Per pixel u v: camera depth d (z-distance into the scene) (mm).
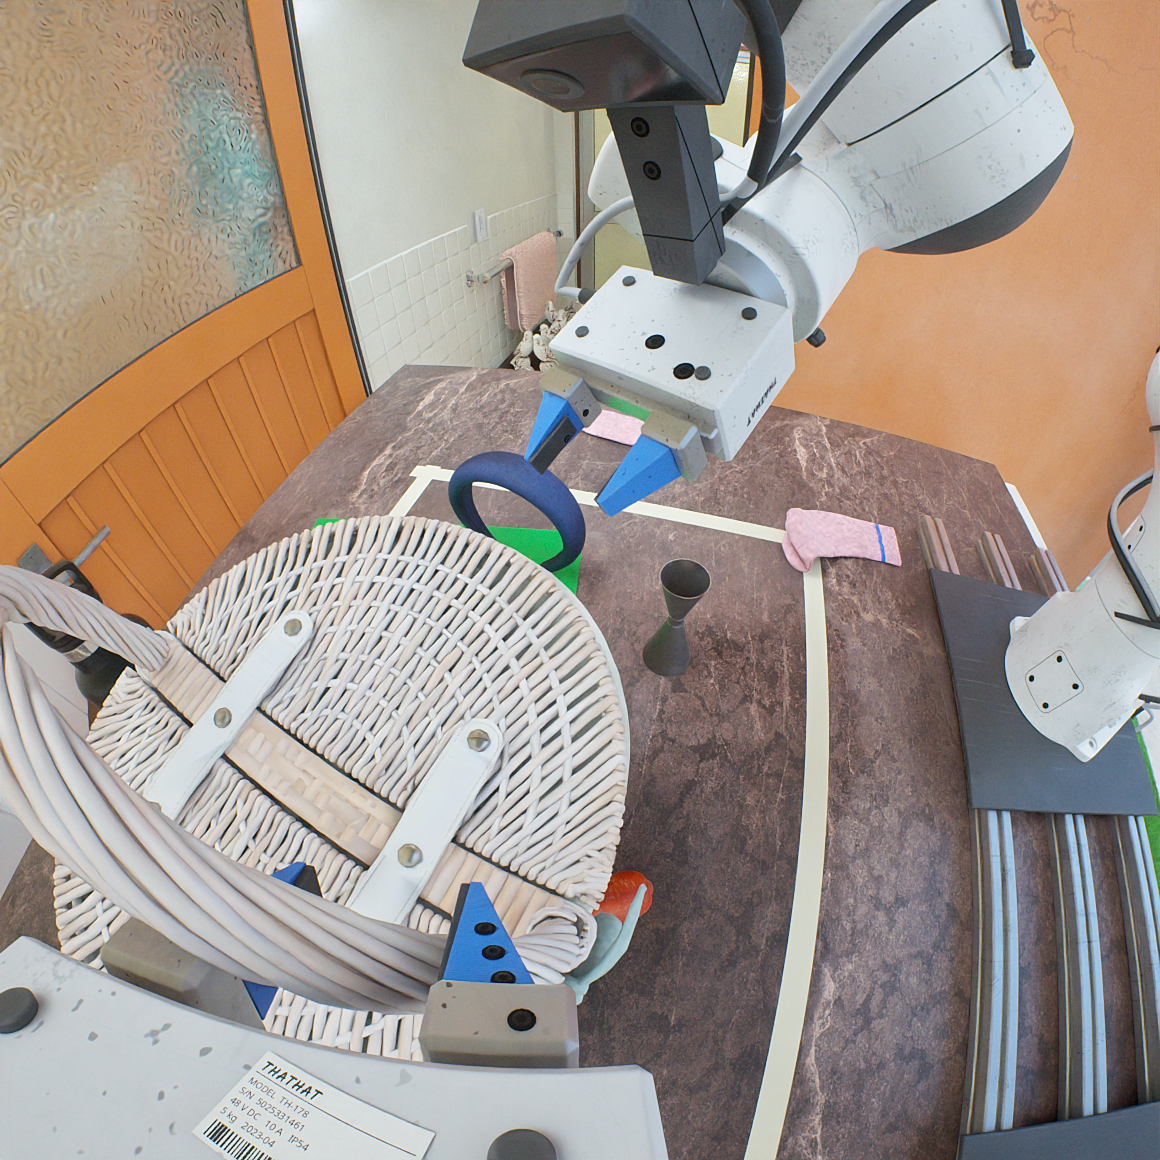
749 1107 213
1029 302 546
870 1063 220
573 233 2189
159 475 651
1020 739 351
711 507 625
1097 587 296
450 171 1219
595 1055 250
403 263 1175
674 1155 194
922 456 720
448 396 834
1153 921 208
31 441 413
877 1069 216
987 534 550
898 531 595
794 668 466
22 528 423
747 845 356
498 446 722
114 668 231
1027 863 300
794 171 156
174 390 629
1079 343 543
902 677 450
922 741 400
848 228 165
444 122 1089
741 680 460
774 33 79
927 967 263
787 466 686
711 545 580
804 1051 237
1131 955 206
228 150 533
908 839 340
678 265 164
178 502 704
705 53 79
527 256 1712
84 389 476
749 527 599
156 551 677
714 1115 212
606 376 193
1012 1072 169
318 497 659
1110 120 287
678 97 96
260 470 883
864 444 734
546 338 1810
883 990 258
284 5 463
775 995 271
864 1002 255
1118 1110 116
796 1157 181
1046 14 235
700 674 467
